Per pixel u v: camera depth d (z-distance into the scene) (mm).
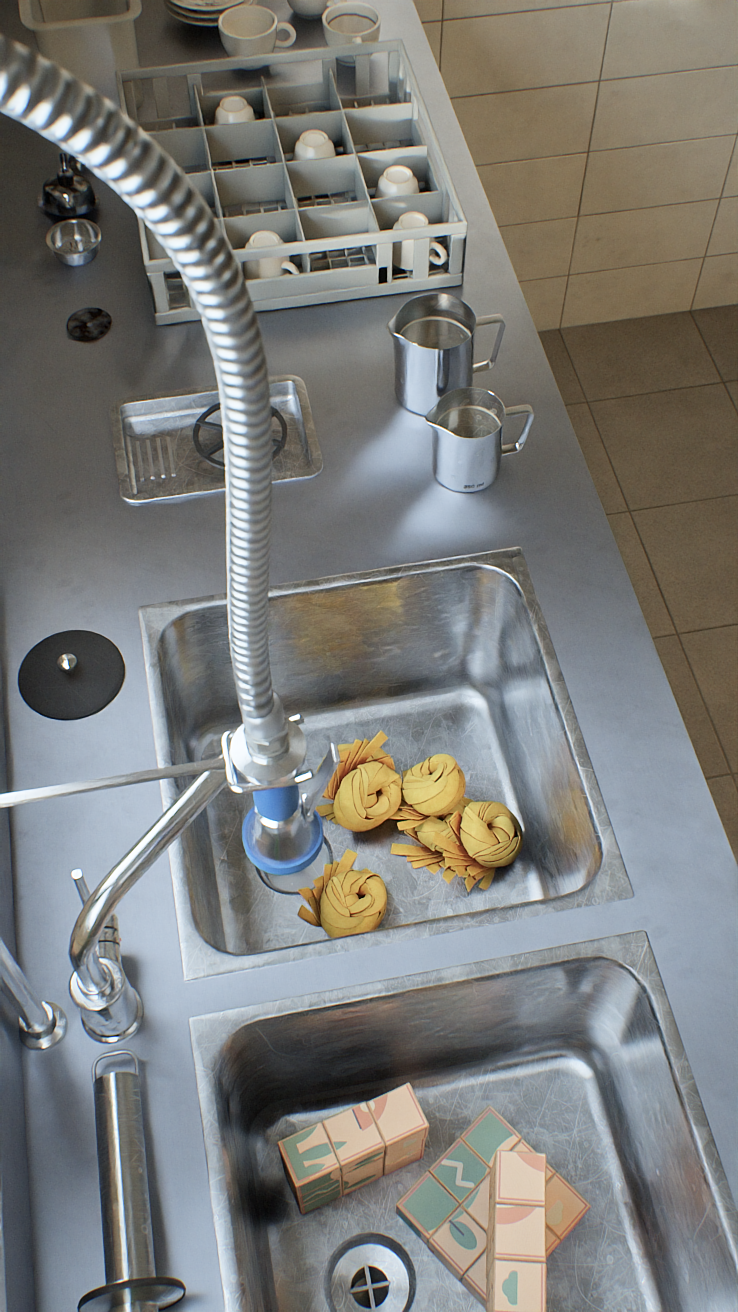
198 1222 1098
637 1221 1326
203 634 1473
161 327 1671
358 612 1497
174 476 1566
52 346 1652
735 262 2886
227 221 1685
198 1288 1071
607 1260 1313
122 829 1293
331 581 1456
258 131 1803
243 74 1962
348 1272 1334
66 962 1219
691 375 2873
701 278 2906
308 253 1731
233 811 1579
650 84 2464
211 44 2002
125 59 1980
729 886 1264
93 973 1078
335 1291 1323
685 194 2700
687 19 2365
